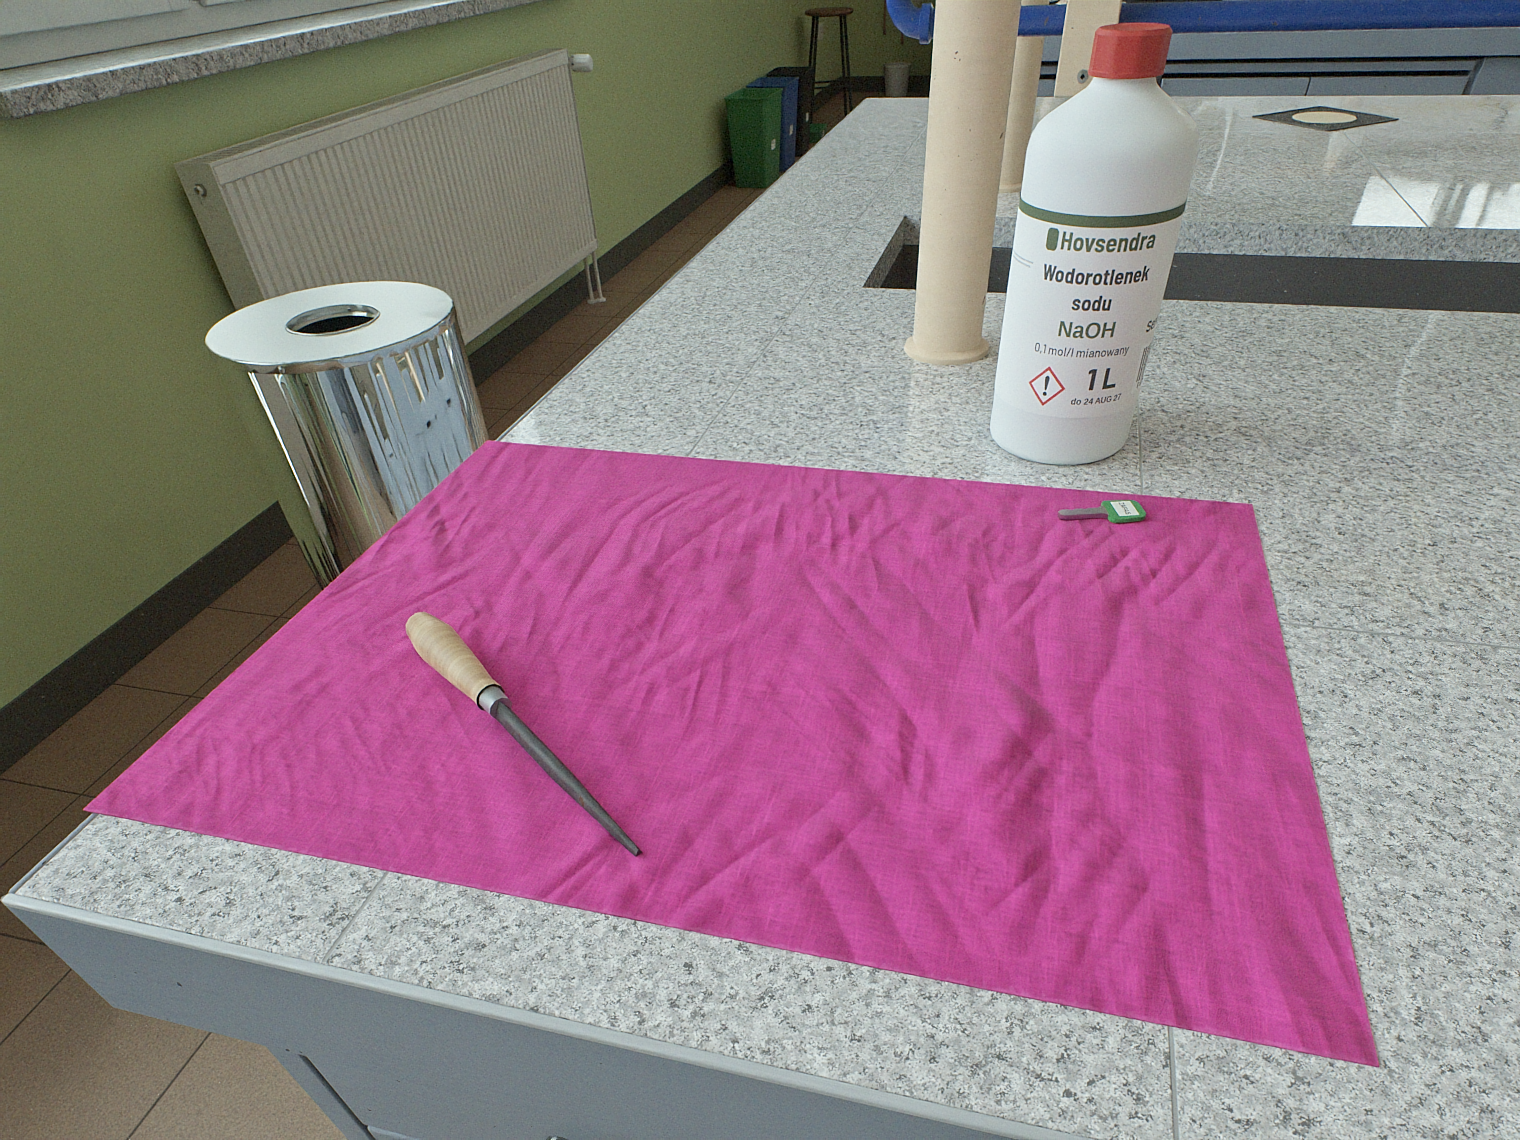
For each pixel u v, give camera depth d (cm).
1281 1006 30.0
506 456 62.1
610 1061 31.3
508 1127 46.2
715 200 477.6
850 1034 30.0
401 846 36.6
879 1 670.1
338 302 144.7
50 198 166.9
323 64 222.6
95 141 173.1
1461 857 34.3
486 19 280.4
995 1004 30.5
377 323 136.6
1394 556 49.2
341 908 34.6
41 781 171.9
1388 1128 27.1
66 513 178.6
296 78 215.5
